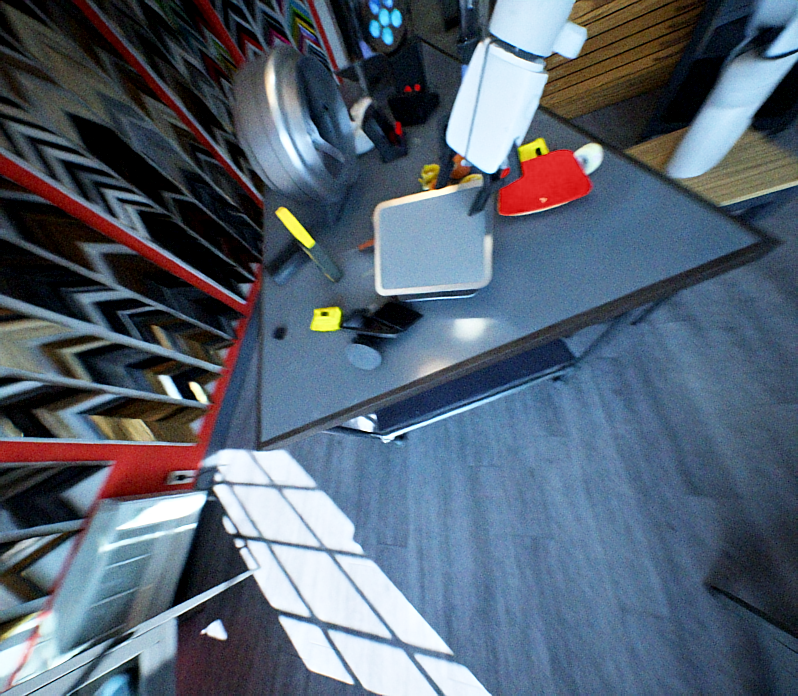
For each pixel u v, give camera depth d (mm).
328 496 1279
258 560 1263
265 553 1266
